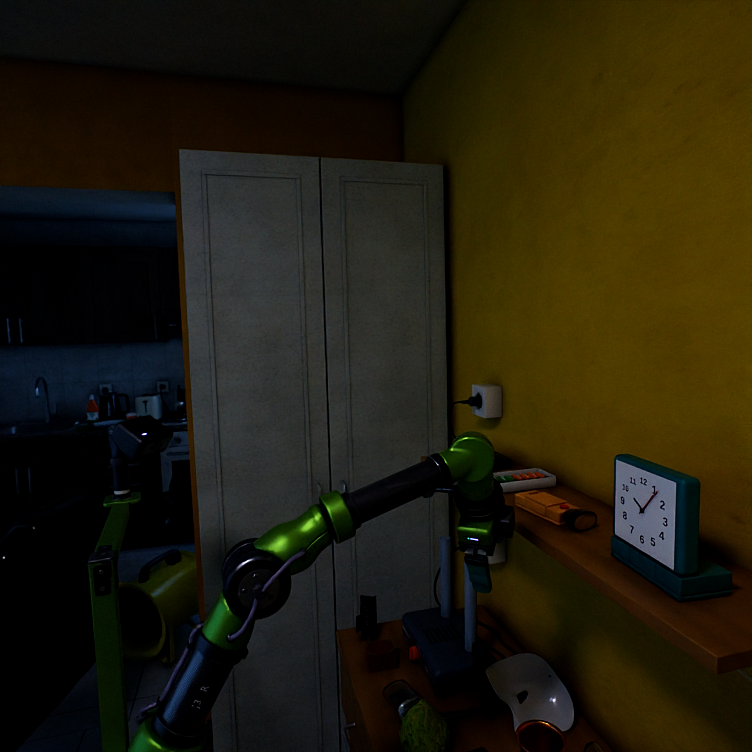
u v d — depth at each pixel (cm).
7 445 346.1
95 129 175.1
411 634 127.0
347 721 130.1
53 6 141.9
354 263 154.8
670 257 80.4
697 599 62.3
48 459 353.6
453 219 160.3
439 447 166.3
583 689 106.7
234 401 148.3
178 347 425.1
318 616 159.5
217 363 146.3
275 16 148.8
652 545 66.3
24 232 389.7
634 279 88.1
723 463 73.0
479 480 68.9
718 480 73.9
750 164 67.1
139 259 382.4
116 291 380.5
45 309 368.9
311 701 160.9
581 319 102.5
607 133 92.6
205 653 57.5
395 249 157.8
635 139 86.2
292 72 181.5
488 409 134.7
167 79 179.9
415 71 183.1
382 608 165.0
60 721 211.2
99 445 362.0
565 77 103.4
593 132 96.2
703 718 78.1
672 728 84.1
